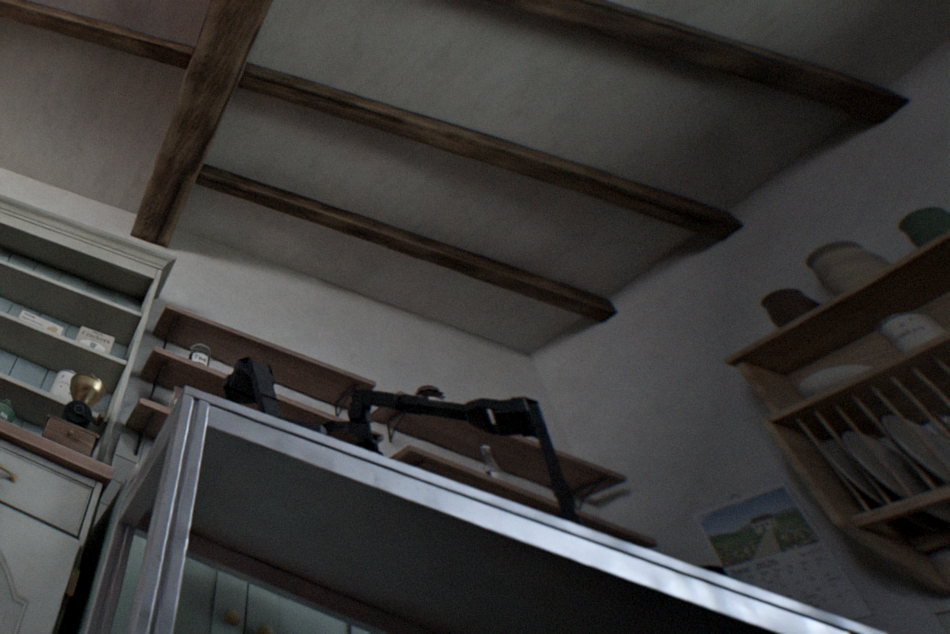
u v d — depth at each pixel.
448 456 2.083
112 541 0.954
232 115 2.419
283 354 2.101
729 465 1.603
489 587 0.734
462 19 1.847
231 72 2.088
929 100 1.371
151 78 2.450
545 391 2.441
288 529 0.838
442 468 1.820
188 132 2.333
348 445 0.662
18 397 1.807
